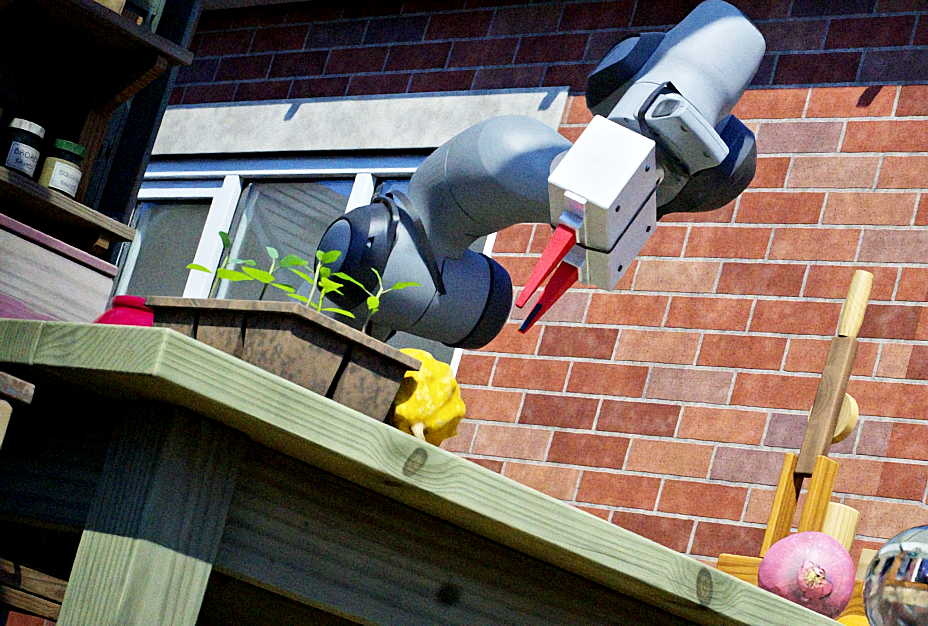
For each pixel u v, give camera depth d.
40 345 1.504
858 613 2.488
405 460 1.557
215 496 1.514
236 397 1.460
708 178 2.409
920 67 4.904
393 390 1.585
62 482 1.572
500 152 2.545
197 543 1.506
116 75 4.016
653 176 2.271
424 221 2.625
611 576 1.722
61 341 1.490
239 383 1.461
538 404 5.287
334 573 1.604
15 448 1.620
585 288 5.310
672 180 2.319
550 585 1.744
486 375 5.420
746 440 4.879
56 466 1.582
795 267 4.944
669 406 5.041
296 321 1.524
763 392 4.891
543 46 5.660
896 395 4.676
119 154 4.483
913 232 4.778
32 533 2.004
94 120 4.024
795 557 1.925
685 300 5.109
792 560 1.925
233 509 1.543
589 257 2.278
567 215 2.223
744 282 5.020
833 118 5.010
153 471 1.486
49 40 4.063
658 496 4.980
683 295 5.117
